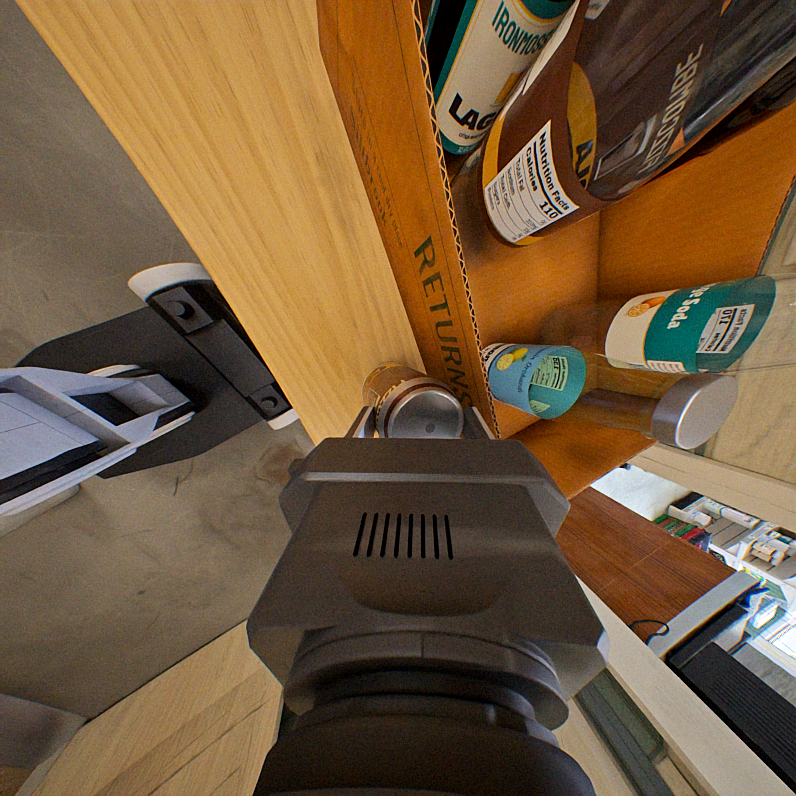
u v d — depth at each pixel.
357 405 0.251
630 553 1.219
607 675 0.889
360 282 0.217
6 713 1.070
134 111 0.154
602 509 1.441
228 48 0.159
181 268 0.692
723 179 0.209
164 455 0.818
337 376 0.234
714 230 0.221
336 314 0.217
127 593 1.076
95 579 1.020
